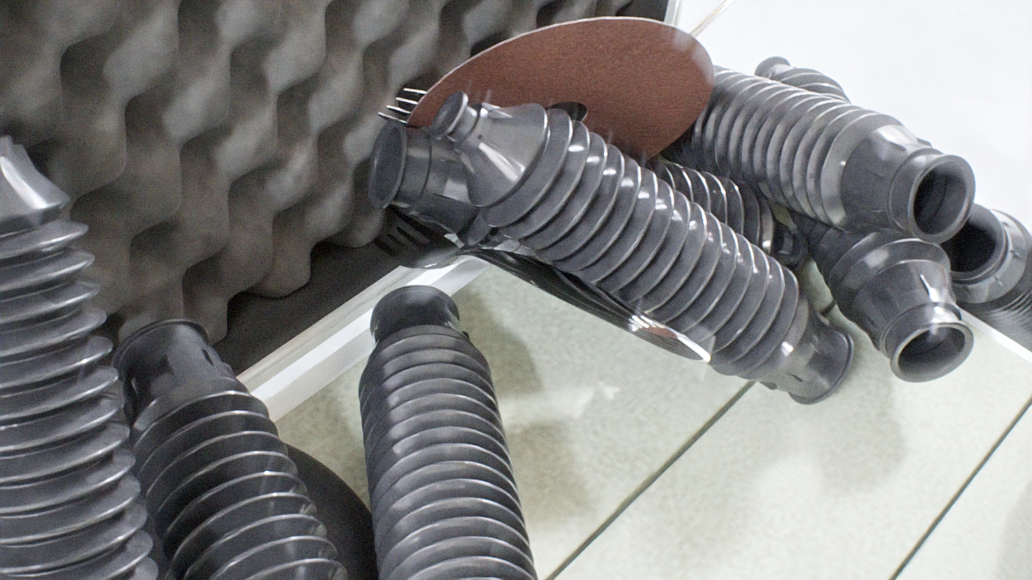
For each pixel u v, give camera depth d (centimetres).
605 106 58.0
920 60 95.5
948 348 58.3
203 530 43.9
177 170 47.9
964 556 54.1
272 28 48.7
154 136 47.5
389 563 44.0
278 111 53.3
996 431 59.0
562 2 63.9
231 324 55.6
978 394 60.4
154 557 47.5
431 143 54.0
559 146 49.9
